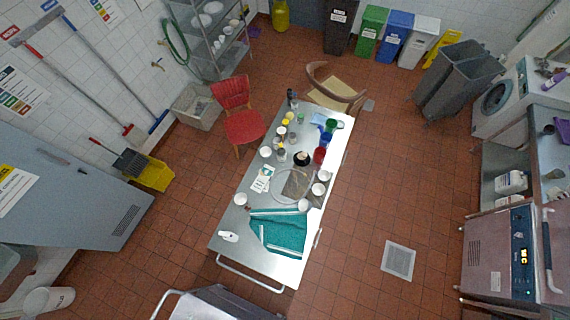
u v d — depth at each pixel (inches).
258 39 153.13
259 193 67.22
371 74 135.89
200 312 55.43
